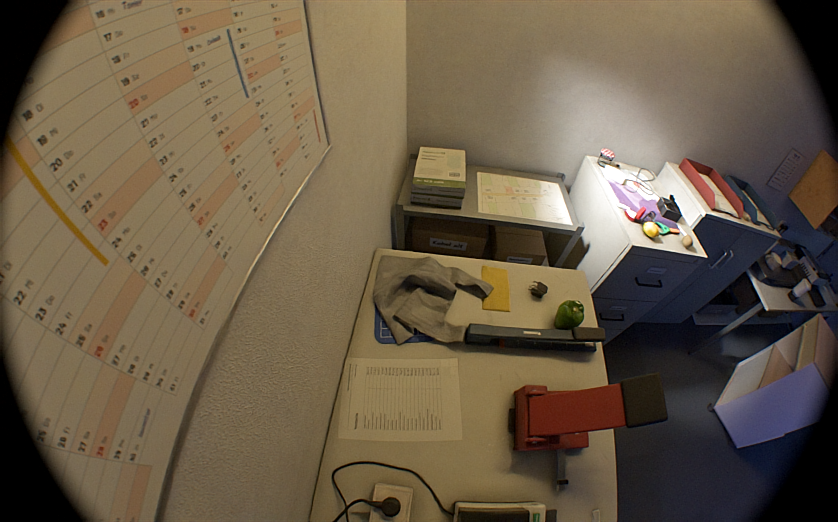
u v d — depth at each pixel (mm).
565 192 1237
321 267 505
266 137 277
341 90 470
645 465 1070
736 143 892
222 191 224
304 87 332
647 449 1130
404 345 720
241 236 262
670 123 962
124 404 116
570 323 695
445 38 919
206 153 194
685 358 1478
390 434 572
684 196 983
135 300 137
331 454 532
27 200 56
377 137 778
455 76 1039
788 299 887
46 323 68
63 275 81
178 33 126
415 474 510
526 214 1121
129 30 87
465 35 899
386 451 545
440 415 604
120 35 83
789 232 1140
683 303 1378
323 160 433
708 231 916
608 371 1484
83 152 86
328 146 448
